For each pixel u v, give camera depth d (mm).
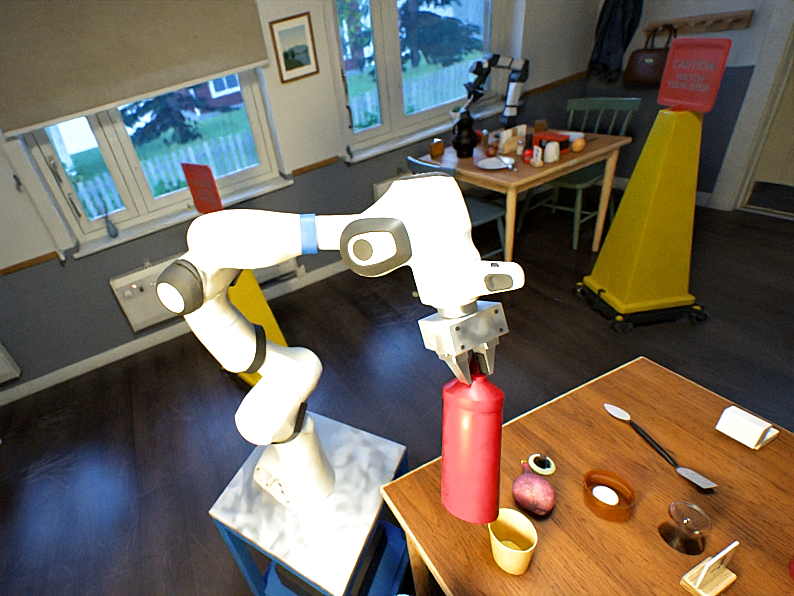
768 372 1774
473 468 579
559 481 894
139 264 2689
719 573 703
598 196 3302
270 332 2218
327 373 2336
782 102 2442
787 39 2279
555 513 845
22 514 2004
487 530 845
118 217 2677
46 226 2413
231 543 1128
